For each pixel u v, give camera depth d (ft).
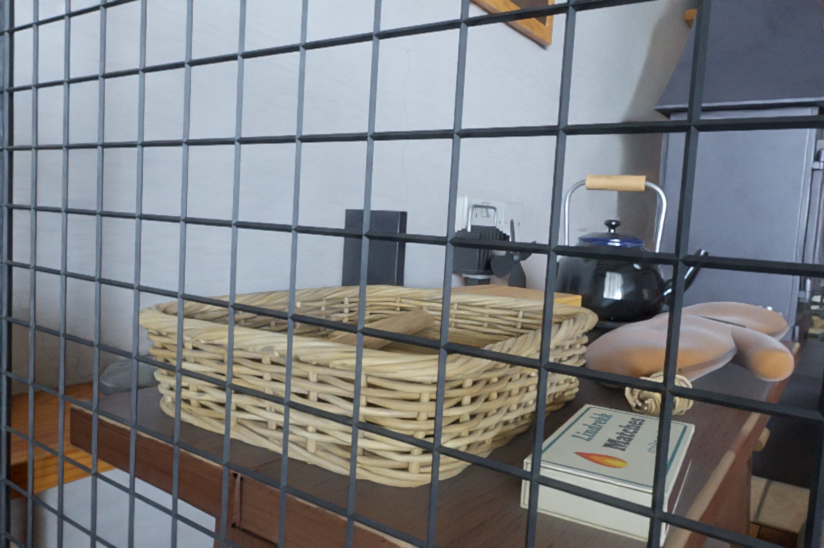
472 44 3.824
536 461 0.234
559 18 4.806
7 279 0.482
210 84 2.346
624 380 0.215
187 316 1.504
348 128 2.988
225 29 2.378
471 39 3.809
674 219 5.223
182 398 1.329
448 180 3.752
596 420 1.254
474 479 1.126
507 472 0.241
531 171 4.669
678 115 5.179
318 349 1.062
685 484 1.161
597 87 5.599
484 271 3.604
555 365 0.229
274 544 1.045
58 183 1.937
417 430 1.039
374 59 0.272
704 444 1.392
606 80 5.768
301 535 1.008
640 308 2.774
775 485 4.647
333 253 2.983
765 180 4.837
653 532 0.210
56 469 1.481
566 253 0.225
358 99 3.027
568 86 0.224
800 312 5.035
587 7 0.219
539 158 4.760
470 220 3.593
